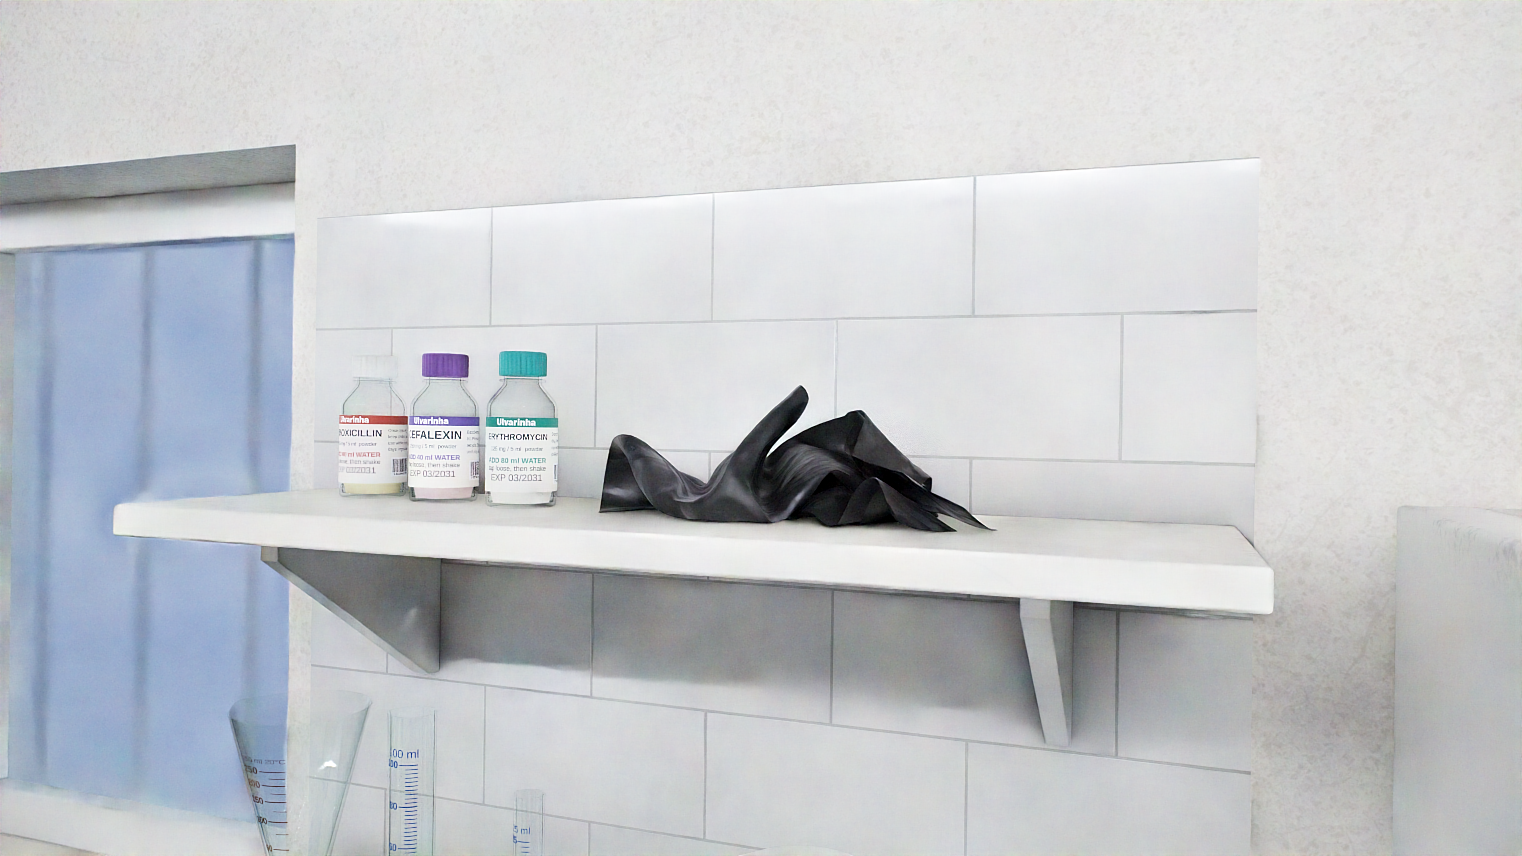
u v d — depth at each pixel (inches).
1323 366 27.14
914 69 30.77
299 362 38.36
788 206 31.77
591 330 34.01
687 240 32.89
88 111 42.01
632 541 23.72
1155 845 28.19
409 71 36.79
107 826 47.91
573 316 34.24
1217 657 27.69
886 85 31.05
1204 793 27.78
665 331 33.12
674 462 33.00
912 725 30.42
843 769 31.10
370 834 36.85
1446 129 26.24
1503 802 17.10
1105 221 28.70
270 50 38.89
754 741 32.05
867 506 25.68
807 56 31.88
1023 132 29.71
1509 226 25.78
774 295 31.91
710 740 32.54
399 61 36.94
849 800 31.04
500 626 35.11
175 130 40.45
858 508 25.54
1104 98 28.98
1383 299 26.69
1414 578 23.01
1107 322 28.67
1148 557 20.57
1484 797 18.06
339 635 37.35
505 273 35.11
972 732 29.84
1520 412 25.68
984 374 29.77
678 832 32.89
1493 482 25.87
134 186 46.06
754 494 26.97
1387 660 26.62
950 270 30.11
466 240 35.64
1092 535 24.58
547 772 34.48
